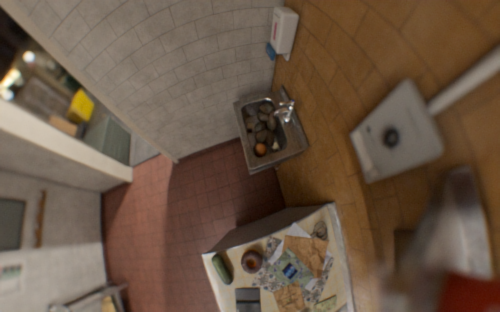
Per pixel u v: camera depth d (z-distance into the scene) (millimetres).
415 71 110
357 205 379
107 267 838
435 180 94
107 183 1073
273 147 817
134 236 1141
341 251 472
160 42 414
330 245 517
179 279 1065
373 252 286
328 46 343
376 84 221
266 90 1046
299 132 736
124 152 1375
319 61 419
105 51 258
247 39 611
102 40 218
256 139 812
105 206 1179
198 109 943
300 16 405
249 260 496
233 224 1349
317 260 492
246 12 470
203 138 1308
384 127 192
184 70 619
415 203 149
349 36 246
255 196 1457
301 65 545
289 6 436
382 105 185
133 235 1143
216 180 1491
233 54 669
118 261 952
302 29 433
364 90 268
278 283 460
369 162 255
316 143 610
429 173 115
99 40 208
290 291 443
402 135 149
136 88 519
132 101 563
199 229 1301
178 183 1447
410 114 123
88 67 236
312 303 416
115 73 366
